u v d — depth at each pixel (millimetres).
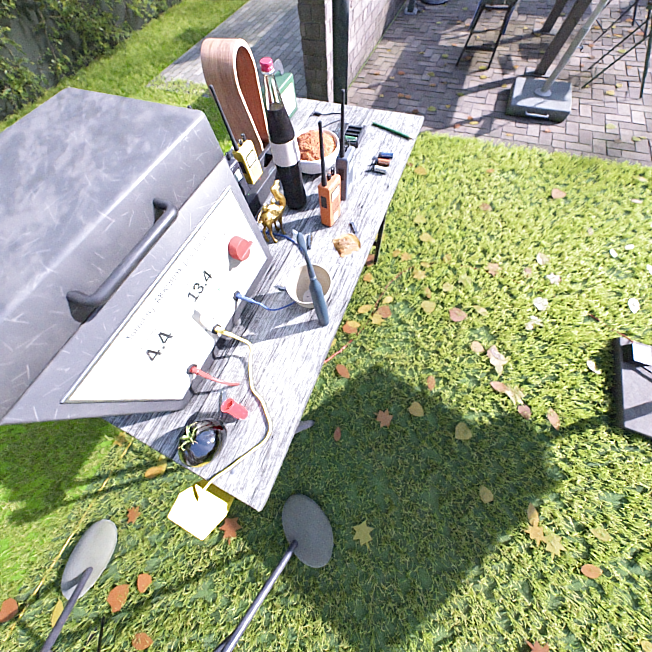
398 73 2226
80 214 203
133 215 225
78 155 239
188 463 323
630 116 1767
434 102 2012
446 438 1015
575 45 1564
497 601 814
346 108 743
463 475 962
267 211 476
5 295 173
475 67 2183
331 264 512
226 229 347
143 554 934
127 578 891
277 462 370
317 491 976
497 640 779
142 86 2438
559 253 1340
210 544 932
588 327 1164
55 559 941
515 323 1197
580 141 1693
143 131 248
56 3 2402
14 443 1129
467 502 927
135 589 883
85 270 204
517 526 874
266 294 493
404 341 1201
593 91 1913
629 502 893
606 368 1065
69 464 1070
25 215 207
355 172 623
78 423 1118
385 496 947
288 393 410
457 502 916
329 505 954
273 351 443
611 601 795
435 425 1041
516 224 1441
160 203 235
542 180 1569
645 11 2373
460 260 1368
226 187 323
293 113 744
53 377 210
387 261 1370
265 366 432
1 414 185
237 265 403
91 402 250
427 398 1087
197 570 903
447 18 2622
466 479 951
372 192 589
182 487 999
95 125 259
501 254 1365
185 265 299
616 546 848
